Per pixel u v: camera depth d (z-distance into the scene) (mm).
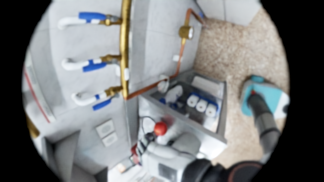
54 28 129
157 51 483
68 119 239
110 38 268
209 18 792
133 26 313
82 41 205
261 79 562
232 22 649
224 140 263
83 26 188
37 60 121
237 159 963
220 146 261
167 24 453
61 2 108
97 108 218
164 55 548
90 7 174
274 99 446
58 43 154
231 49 768
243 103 666
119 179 1041
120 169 1164
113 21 180
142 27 345
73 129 262
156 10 355
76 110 258
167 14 419
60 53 168
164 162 132
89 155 355
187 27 484
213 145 279
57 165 141
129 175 1134
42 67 138
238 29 648
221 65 890
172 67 692
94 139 358
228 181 55
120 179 1044
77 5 145
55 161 147
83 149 318
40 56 125
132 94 377
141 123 550
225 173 67
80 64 183
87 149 337
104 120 375
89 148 346
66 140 228
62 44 164
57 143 202
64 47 171
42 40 115
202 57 1001
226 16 581
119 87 308
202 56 997
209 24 819
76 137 253
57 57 165
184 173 100
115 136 460
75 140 242
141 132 595
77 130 277
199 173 88
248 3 256
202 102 576
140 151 191
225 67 868
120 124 473
